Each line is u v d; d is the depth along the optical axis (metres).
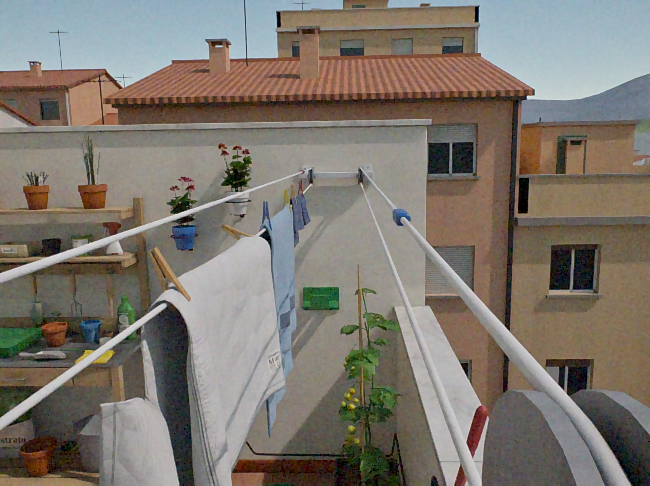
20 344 2.678
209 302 0.654
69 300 2.972
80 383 2.557
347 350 2.963
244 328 0.838
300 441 3.059
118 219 2.890
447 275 0.277
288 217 1.564
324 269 2.895
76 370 0.373
